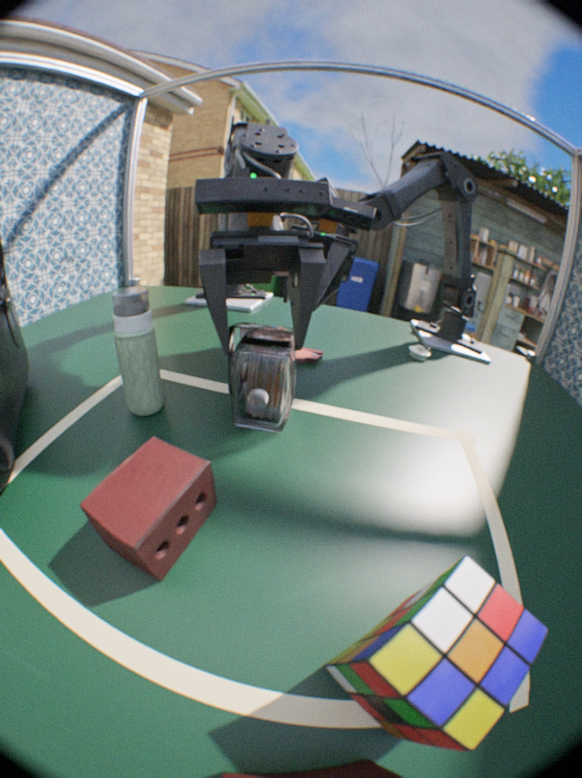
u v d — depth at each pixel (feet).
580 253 1.291
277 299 2.483
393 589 0.460
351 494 0.699
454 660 0.171
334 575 0.495
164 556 0.433
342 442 0.883
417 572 0.492
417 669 0.173
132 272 2.723
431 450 0.875
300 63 1.224
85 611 0.316
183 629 0.353
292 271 0.915
